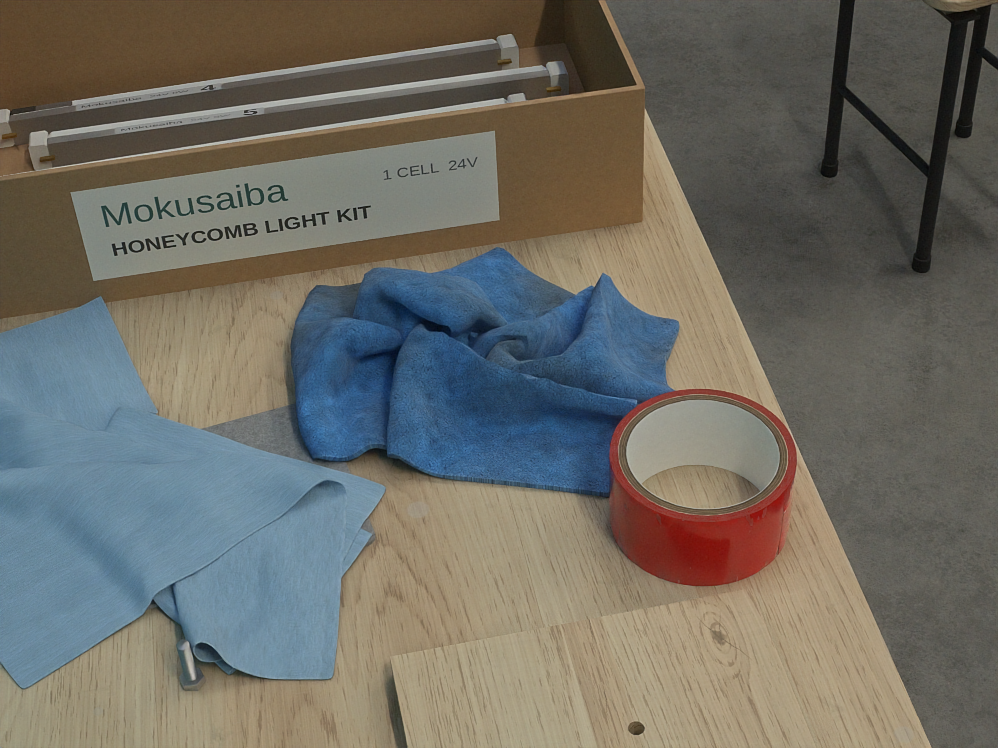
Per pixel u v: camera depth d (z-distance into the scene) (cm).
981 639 196.3
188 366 117.8
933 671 193.2
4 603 102.1
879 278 245.0
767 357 233.6
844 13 243.8
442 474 108.4
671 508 98.2
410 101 137.1
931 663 194.1
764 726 91.5
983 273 244.9
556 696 93.6
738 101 280.0
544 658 95.6
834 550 102.9
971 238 250.9
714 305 120.2
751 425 104.2
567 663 95.3
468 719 92.7
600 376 109.7
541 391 108.7
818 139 271.1
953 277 244.5
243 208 120.0
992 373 229.3
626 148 122.7
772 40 293.5
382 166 119.8
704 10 301.8
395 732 94.5
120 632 100.6
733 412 104.6
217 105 139.3
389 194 121.5
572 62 143.4
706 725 91.7
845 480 215.9
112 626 100.5
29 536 106.1
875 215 256.0
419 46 143.4
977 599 200.7
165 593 101.7
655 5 303.7
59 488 106.7
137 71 140.0
